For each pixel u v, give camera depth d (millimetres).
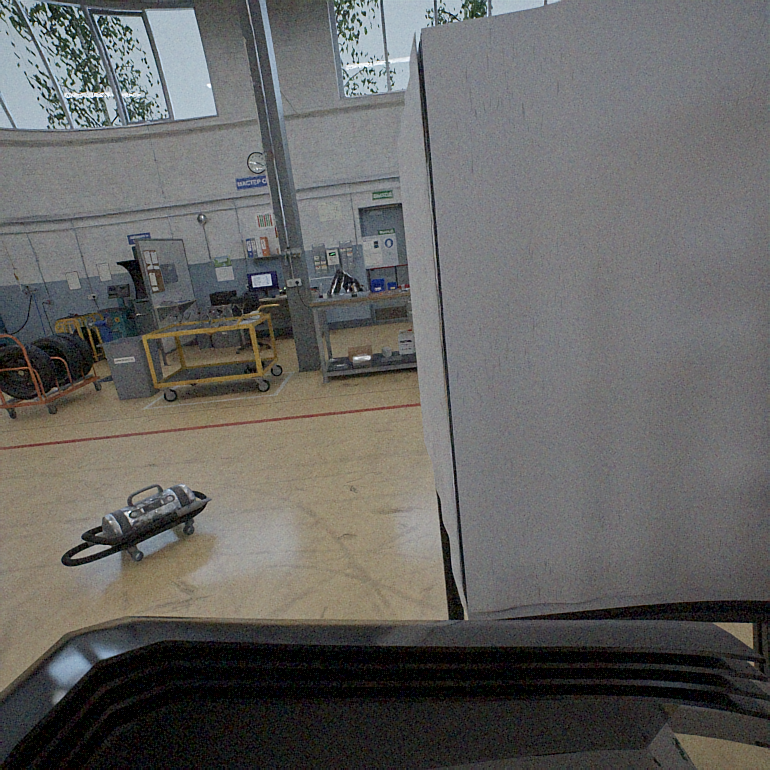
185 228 8832
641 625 282
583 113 549
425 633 243
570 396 641
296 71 8101
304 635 226
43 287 9166
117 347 5815
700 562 718
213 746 324
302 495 3127
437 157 563
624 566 717
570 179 569
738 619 760
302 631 230
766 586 720
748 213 581
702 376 638
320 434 4119
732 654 267
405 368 5909
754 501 681
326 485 3220
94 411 5663
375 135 8358
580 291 604
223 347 8778
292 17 7898
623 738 401
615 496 687
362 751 368
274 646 212
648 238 589
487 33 528
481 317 612
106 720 203
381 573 2306
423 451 3553
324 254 8913
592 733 389
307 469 3489
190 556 2621
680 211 579
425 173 582
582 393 640
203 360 7864
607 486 683
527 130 557
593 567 716
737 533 696
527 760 418
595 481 678
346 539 2604
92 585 2475
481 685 254
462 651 234
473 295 604
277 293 9136
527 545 707
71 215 8739
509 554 709
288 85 8160
